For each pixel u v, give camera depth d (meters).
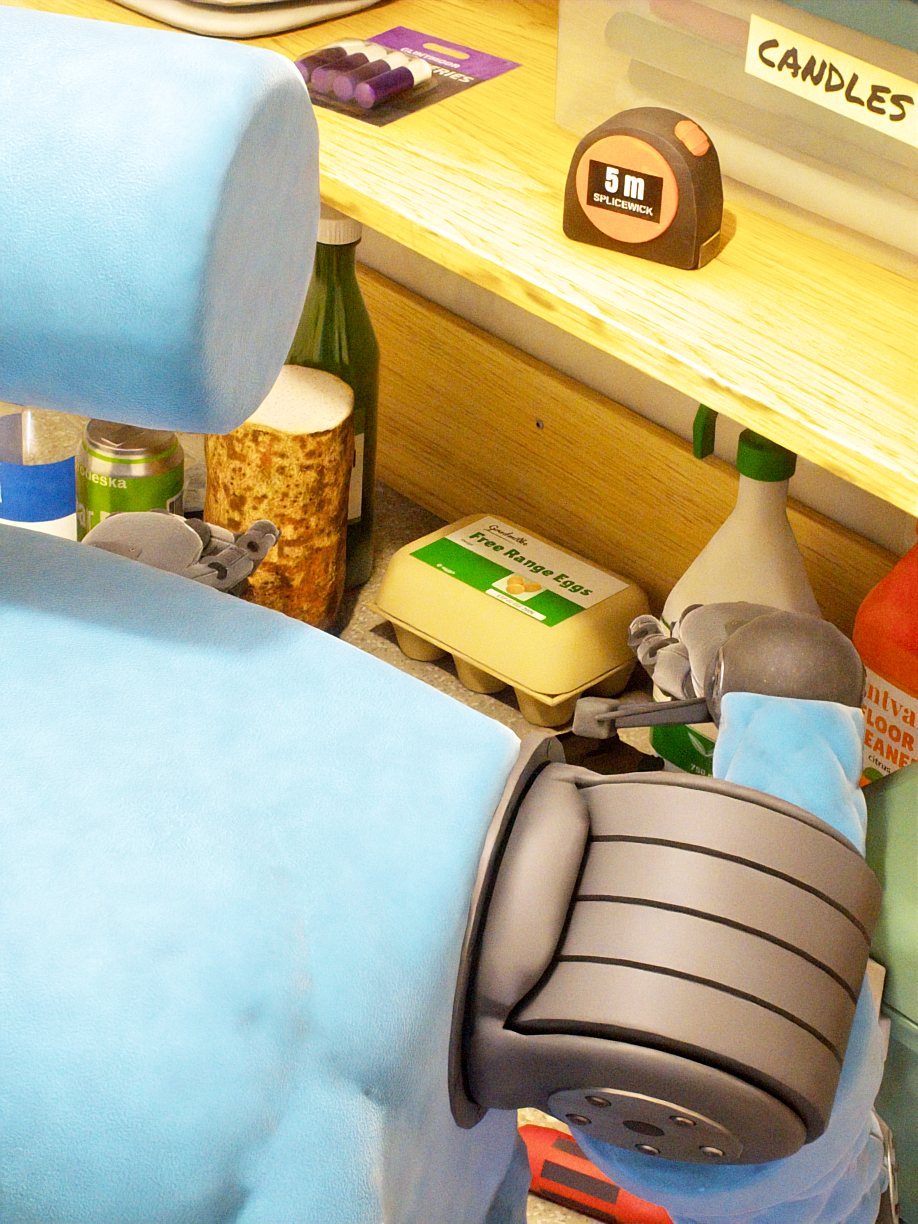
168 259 0.866
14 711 0.916
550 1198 1.523
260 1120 0.847
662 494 1.913
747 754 1.423
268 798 0.901
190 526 1.775
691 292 1.478
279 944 0.863
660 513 1.920
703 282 1.488
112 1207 0.833
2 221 0.876
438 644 1.897
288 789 0.906
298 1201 0.853
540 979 0.929
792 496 1.846
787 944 0.924
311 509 1.869
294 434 1.840
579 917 0.931
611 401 1.938
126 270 0.870
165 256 0.866
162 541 1.755
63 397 0.910
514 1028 0.935
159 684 0.936
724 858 0.928
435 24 1.766
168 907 0.856
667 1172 0.997
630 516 1.943
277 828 0.893
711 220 1.496
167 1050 0.834
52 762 0.895
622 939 0.919
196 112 0.874
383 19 1.769
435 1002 0.904
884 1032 1.471
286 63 0.912
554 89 1.691
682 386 1.424
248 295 0.911
